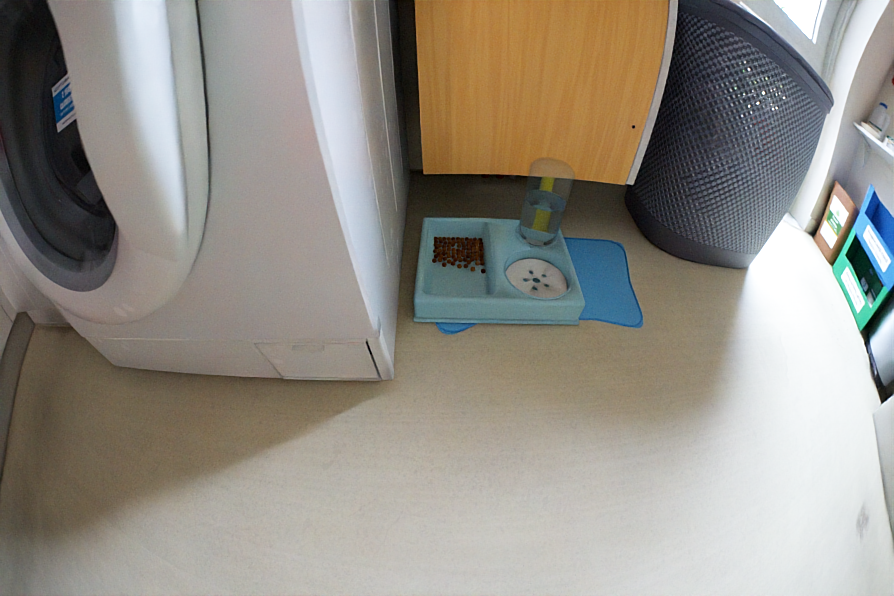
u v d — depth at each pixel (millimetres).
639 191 626
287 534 313
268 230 214
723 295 536
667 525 299
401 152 537
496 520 330
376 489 355
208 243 218
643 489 335
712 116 347
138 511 289
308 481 357
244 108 139
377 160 321
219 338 332
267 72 125
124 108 66
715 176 420
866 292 430
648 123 414
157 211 121
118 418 380
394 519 333
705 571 240
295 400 425
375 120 307
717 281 561
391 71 397
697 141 405
